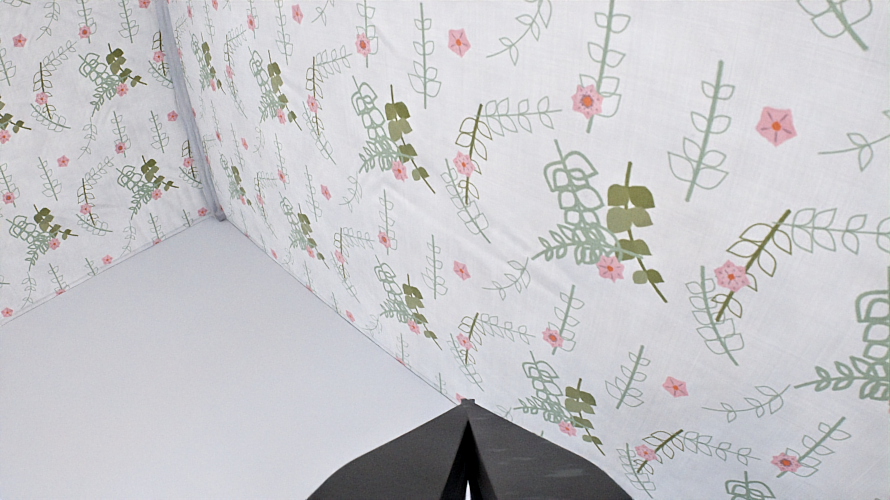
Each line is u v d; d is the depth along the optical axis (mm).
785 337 269
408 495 67
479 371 549
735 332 296
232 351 708
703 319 311
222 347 714
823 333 248
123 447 549
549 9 300
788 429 287
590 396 430
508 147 376
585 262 369
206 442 569
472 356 545
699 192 279
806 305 251
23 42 630
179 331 740
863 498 257
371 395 643
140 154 862
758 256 265
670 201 297
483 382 553
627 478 441
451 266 497
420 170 466
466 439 107
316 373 675
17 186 693
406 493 68
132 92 809
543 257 400
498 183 401
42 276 771
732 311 292
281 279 852
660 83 270
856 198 209
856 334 231
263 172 751
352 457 561
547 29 308
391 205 528
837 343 242
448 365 594
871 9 172
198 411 611
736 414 318
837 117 203
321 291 789
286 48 547
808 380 265
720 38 233
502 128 372
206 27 692
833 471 269
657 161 292
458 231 465
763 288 270
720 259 286
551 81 323
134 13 759
